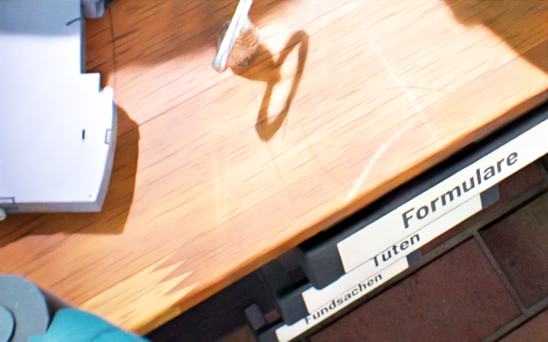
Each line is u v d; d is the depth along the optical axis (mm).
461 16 392
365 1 388
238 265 355
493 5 395
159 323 366
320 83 377
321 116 373
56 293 344
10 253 345
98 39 370
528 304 1332
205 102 369
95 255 349
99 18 372
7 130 339
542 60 392
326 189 366
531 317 1330
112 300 345
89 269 347
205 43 375
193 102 368
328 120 373
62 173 337
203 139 365
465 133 379
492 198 674
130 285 348
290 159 367
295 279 918
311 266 456
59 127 341
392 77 381
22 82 344
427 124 378
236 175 363
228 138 366
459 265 1332
